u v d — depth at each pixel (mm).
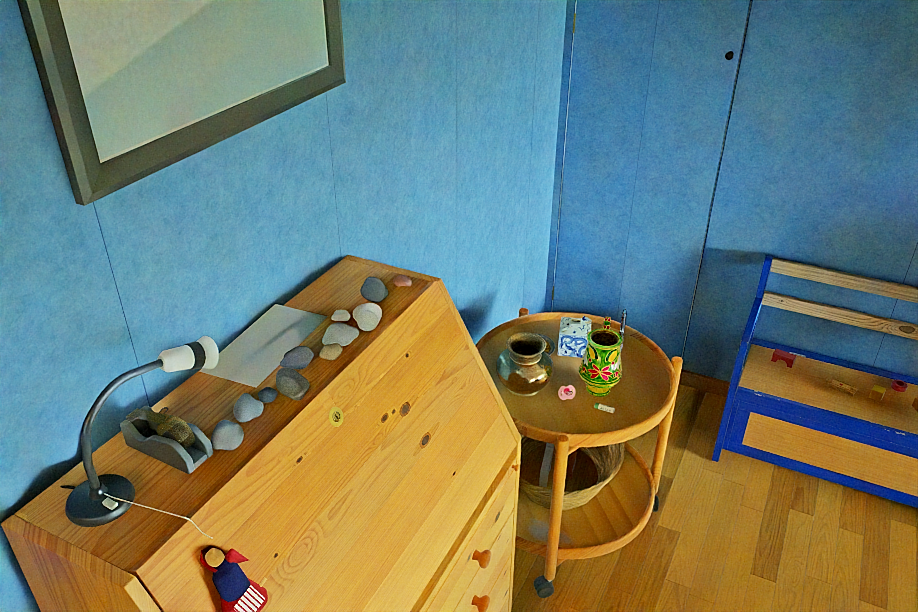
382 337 1337
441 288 1500
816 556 2242
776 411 2408
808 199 2390
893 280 2393
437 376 1438
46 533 973
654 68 2409
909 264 2349
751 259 2567
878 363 2543
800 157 2341
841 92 2205
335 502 1184
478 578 1584
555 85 2527
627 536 2115
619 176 2636
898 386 2393
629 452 2416
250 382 1231
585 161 2666
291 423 1144
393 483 1293
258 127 1273
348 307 1419
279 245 1402
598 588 2150
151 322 1164
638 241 2722
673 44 2349
